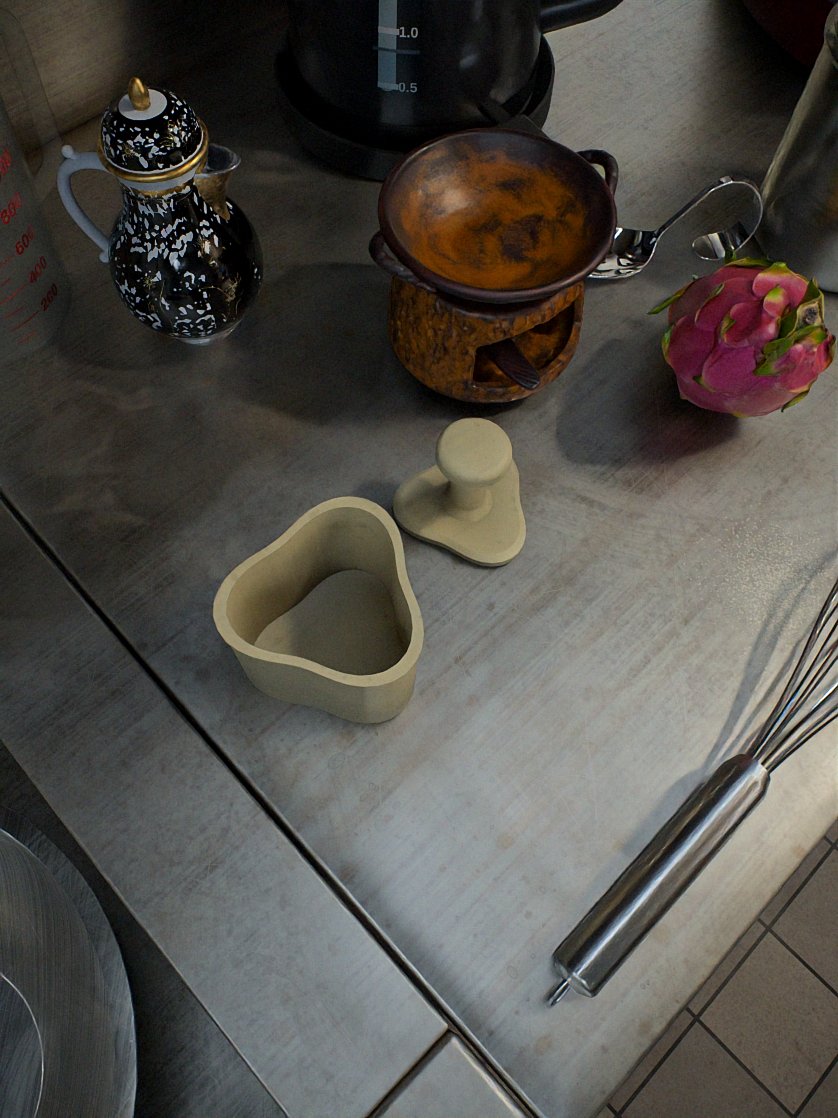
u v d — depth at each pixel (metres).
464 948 0.348
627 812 0.374
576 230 0.416
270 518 0.435
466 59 0.492
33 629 0.406
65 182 0.407
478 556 0.419
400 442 0.457
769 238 0.508
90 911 0.466
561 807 0.374
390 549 0.371
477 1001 0.340
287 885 0.358
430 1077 0.328
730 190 0.548
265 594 0.381
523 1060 0.331
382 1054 0.331
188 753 0.382
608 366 0.483
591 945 0.330
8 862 0.535
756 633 0.412
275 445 0.455
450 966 0.345
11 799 0.614
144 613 0.411
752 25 0.627
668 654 0.407
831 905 1.156
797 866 0.365
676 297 0.451
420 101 0.506
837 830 1.200
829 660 0.407
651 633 0.411
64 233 0.521
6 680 0.395
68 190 0.413
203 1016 0.556
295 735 0.386
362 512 0.370
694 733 0.390
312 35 0.502
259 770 0.379
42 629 0.406
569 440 0.460
